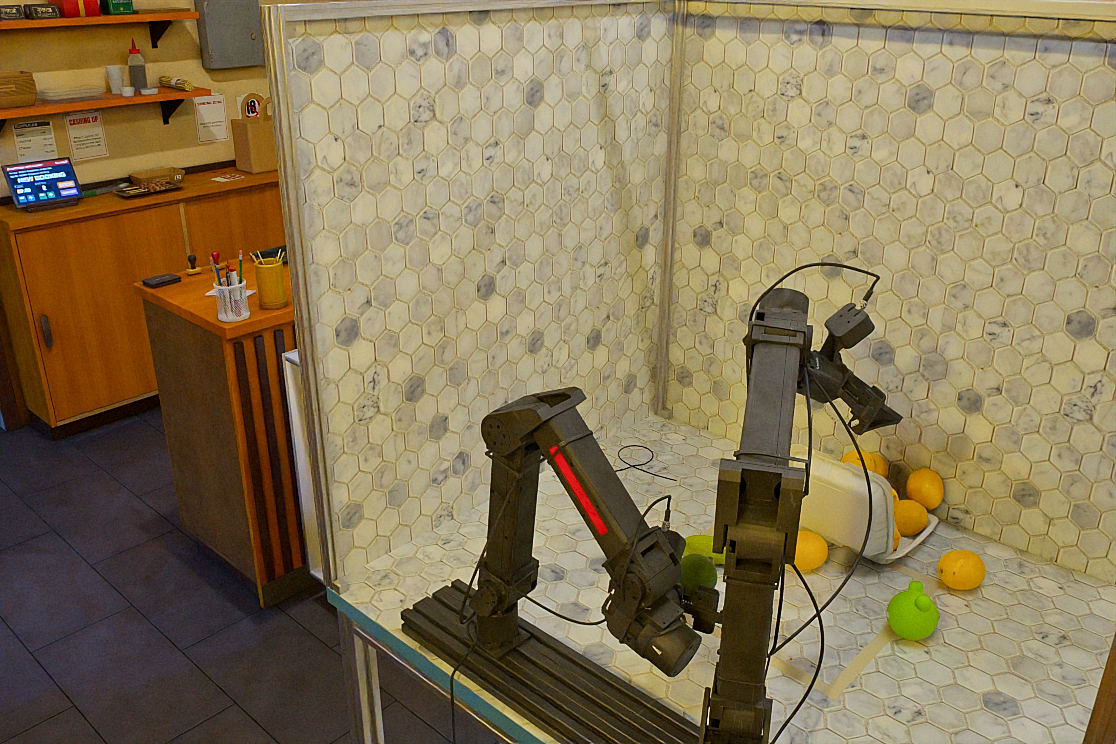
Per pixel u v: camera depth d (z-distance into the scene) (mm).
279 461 2788
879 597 1586
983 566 1582
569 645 1475
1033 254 1555
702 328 2066
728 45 1826
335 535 1569
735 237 1941
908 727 1319
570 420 1189
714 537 1003
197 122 4193
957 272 1650
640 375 2127
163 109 4065
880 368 1803
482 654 1403
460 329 1678
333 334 1479
